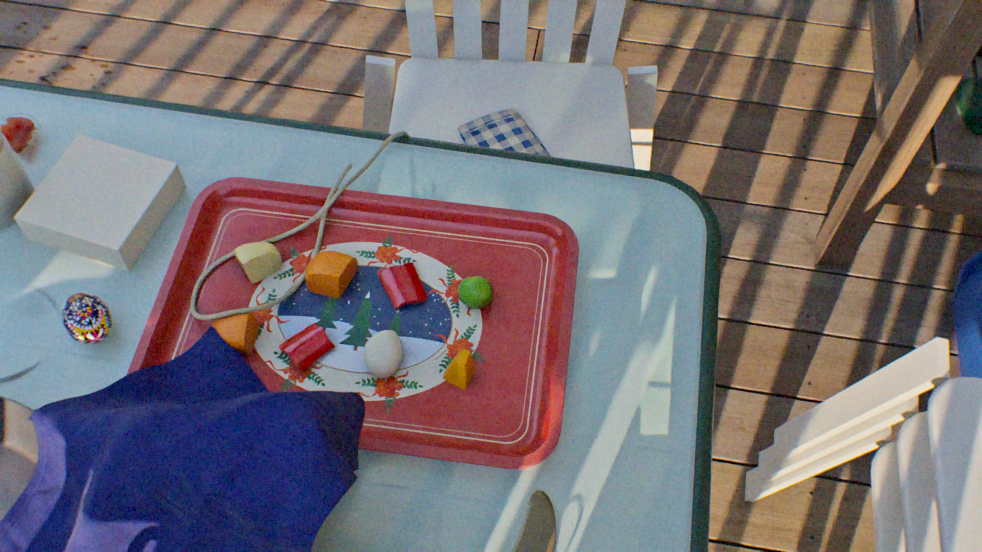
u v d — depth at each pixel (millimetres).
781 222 1924
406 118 1499
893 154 1585
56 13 2220
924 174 1650
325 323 944
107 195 982
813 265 1868
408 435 879
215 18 2221
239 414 740
